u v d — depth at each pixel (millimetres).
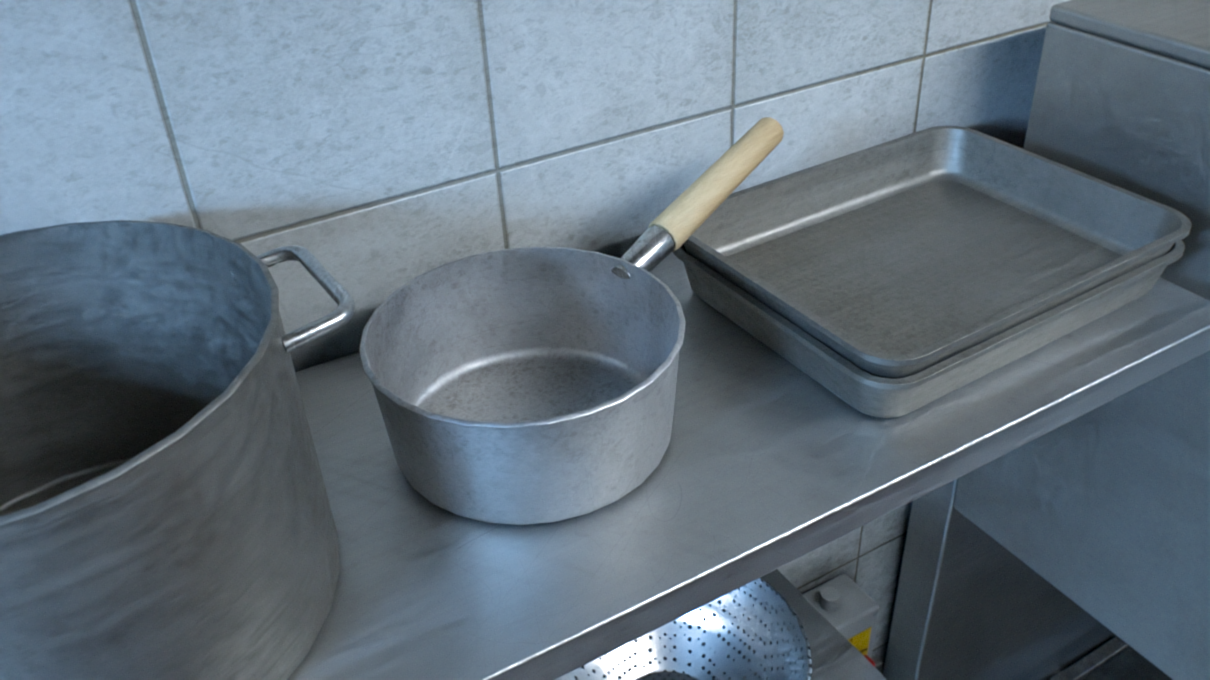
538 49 681
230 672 443
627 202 780
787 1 767
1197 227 760
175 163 596
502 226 733
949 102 910
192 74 578
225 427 406
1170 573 881
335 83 622
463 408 648
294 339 467
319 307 689
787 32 780
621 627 511
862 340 663
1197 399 805
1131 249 737
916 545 1197
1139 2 806
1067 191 773
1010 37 911
